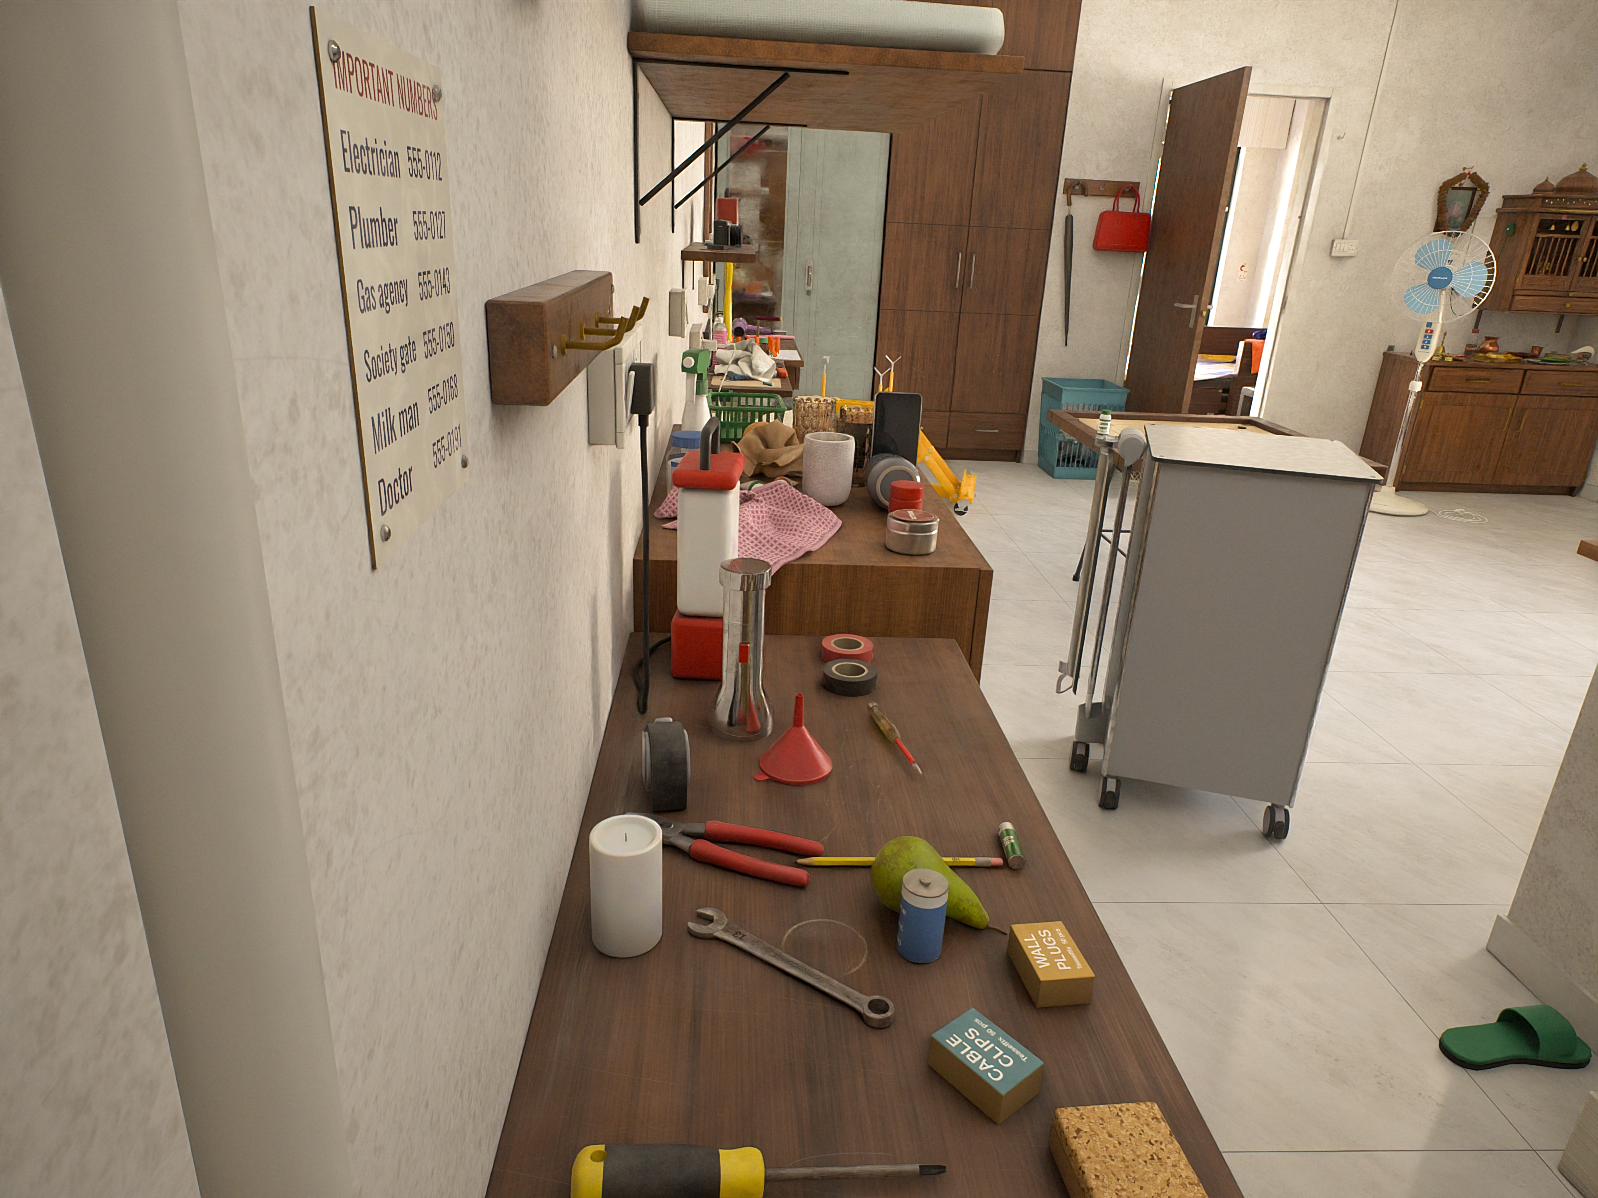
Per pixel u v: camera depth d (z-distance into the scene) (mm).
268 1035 169
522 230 581
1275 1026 1813
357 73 322
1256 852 2323
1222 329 8913
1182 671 2312
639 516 1375
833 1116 601
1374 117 5491
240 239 251
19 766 177
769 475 1723
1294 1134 1598
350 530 328
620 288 1084
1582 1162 1520
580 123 786
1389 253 5761
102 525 135
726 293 3693
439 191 412
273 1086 173
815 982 696
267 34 264
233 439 144
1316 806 2526
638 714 1066
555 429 703
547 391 512
